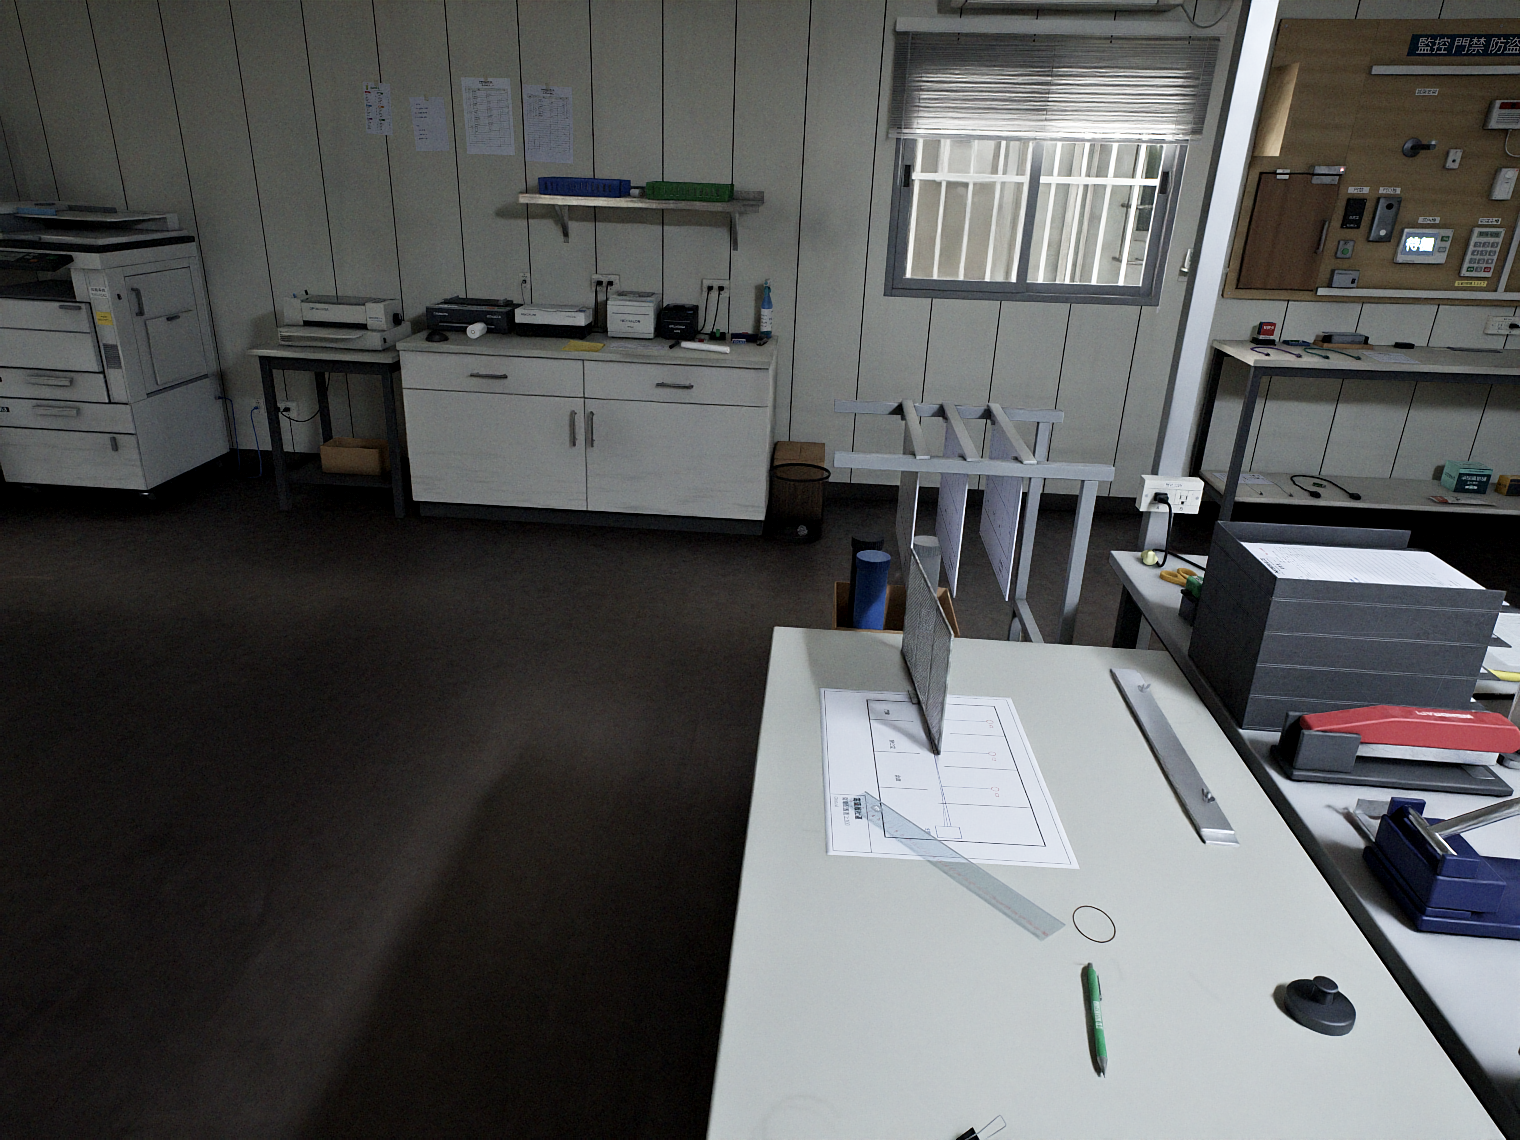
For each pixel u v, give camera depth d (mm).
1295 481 4709
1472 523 4887
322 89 4582
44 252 4174
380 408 5082
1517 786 1472
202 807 2571
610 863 2413
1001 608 3873
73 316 4243
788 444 4884
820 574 4129
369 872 2360
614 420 4346
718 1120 906
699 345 4362
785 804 1344
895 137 4437
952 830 1304
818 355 4831
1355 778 1447
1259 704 1570
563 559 4186
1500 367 4164
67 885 2300
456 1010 1996
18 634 3413
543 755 2831
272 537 4304
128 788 2638
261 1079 1845
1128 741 1523
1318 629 1520
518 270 4794
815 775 1409
